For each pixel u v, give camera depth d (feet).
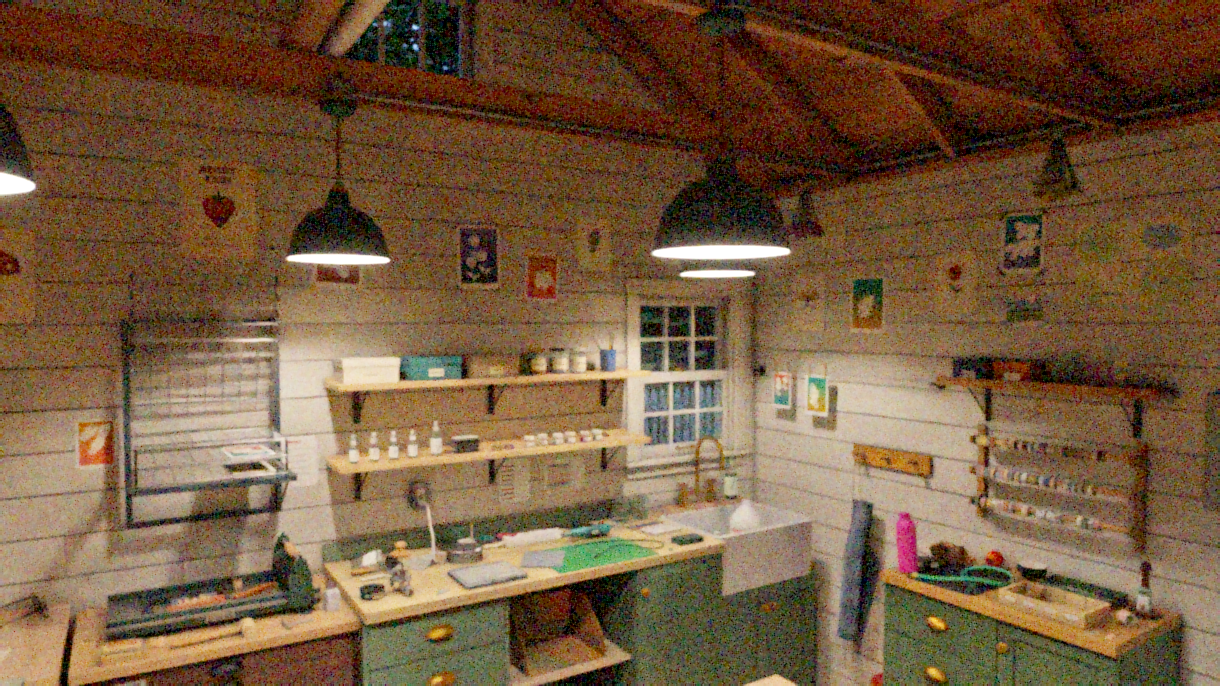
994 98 9.612
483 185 10.859
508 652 9.142
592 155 11.785
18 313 8.081
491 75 10.826
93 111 8.393
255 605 8.177
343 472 9.232
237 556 9.292
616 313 12.090
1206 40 7.624
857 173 11.766
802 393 12.705
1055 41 8.089
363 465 9.381
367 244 7.522
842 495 12.033
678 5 5.338
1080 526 8.762
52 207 8.220
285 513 9.576
